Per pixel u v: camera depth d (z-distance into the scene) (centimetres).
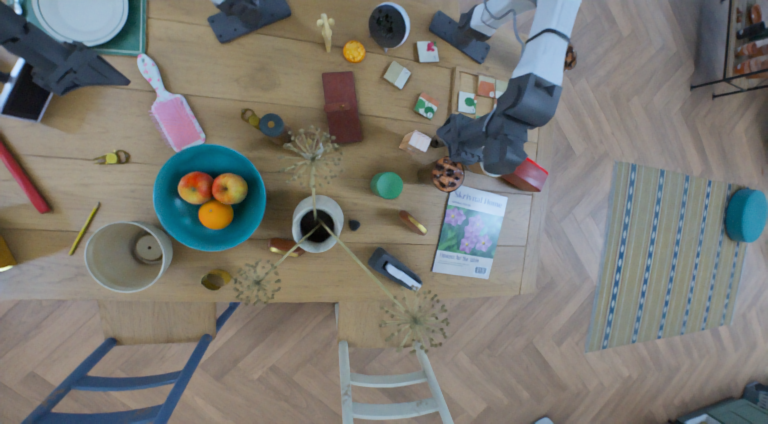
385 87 76.6
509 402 197.8
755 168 260.1
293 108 71.0
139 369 131.4
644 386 243.4
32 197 55.8
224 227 64.0
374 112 76.6
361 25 73.0
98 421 65.2
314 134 58.8
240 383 145.7
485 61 83.6
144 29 59.5
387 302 114.8
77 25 55.4
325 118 73.4
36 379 119.2
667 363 249.9
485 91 82.6
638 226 214.4
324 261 77.2
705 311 258.2
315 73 71.4
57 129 57.4
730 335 280.5
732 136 242.4
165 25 61.0
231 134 67.7
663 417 260.2
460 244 87.0
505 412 198.0
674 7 204.2
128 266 61.5
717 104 231.0
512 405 199.0
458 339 179.1
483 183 87.6
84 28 55.8
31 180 57.0
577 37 180.4
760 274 285.9
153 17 60.1
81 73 44.1
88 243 53.1
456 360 180.6
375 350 164.6
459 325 178.1
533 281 97.1
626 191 206.3
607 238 206.3
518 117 43.3
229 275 70.5
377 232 80.3
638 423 248.5
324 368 157.5
